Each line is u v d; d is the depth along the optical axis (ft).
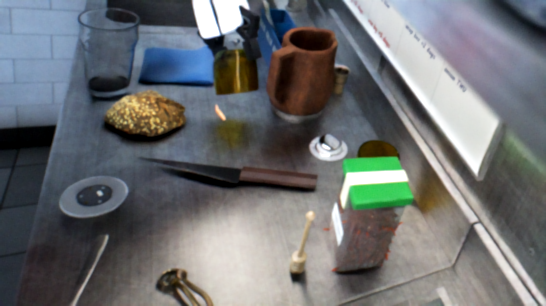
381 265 2.247
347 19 3.850
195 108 2.832
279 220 2.296
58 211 1.975
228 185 2.388
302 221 2.335
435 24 0.721
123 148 2.384
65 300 1.685
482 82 0.618
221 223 2.176
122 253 1.903
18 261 4.371
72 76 2.738
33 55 5.064
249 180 2.431
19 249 4.468
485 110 2.249
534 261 1.989
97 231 1.951
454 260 2.377
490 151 2.198
